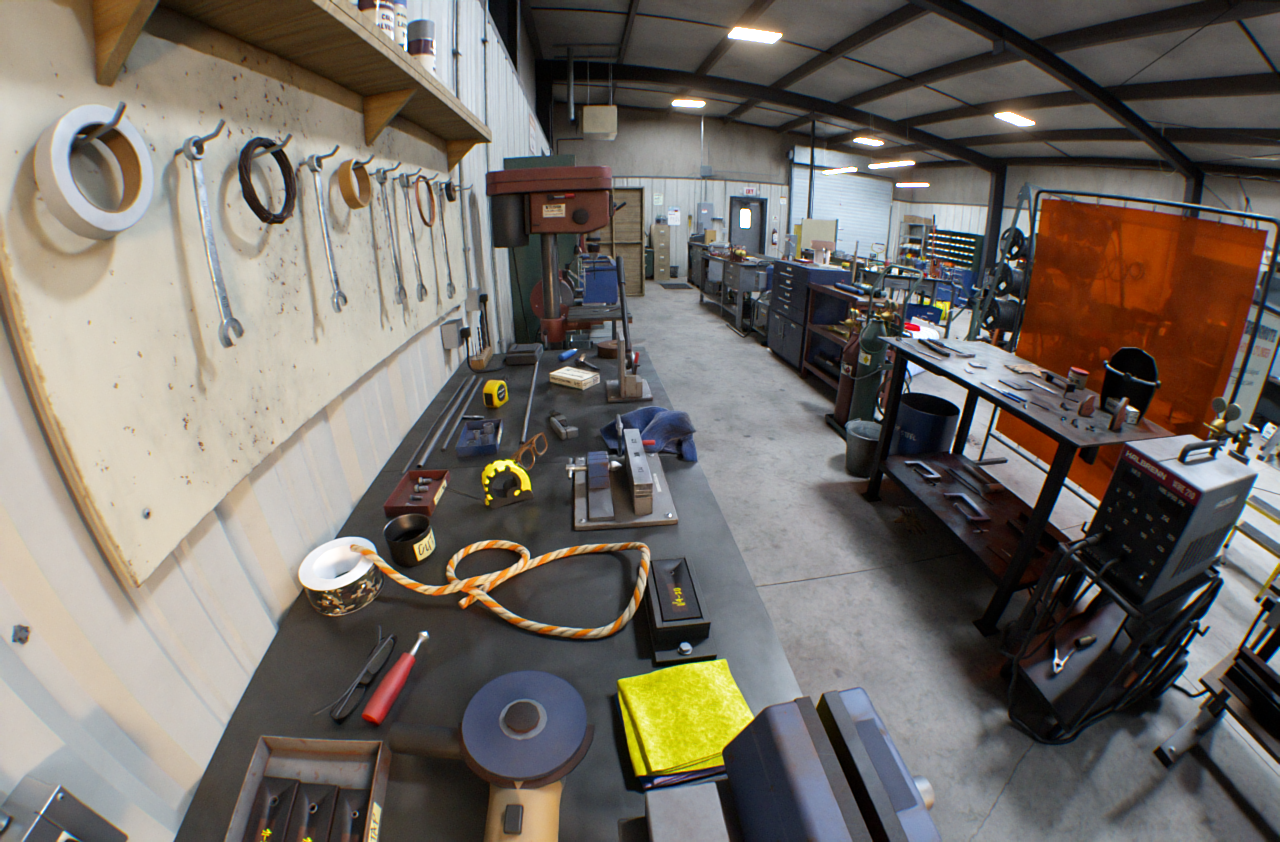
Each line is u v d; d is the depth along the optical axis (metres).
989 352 2.039
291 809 0.312
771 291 5.301
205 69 0.303
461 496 0.847
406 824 0.332
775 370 4.543
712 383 4.162
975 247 8.923
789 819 0.226
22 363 0.186
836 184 10.922
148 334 0.305
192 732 0.325
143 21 0.179
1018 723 1.136
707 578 0.659
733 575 0.664
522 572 0.667
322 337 0.655
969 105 5.464
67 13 0.133
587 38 5.639
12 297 0.159
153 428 0.317
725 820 0.264
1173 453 0.841
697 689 0.473
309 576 0.560
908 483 2.141
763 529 2.249
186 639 0.353
